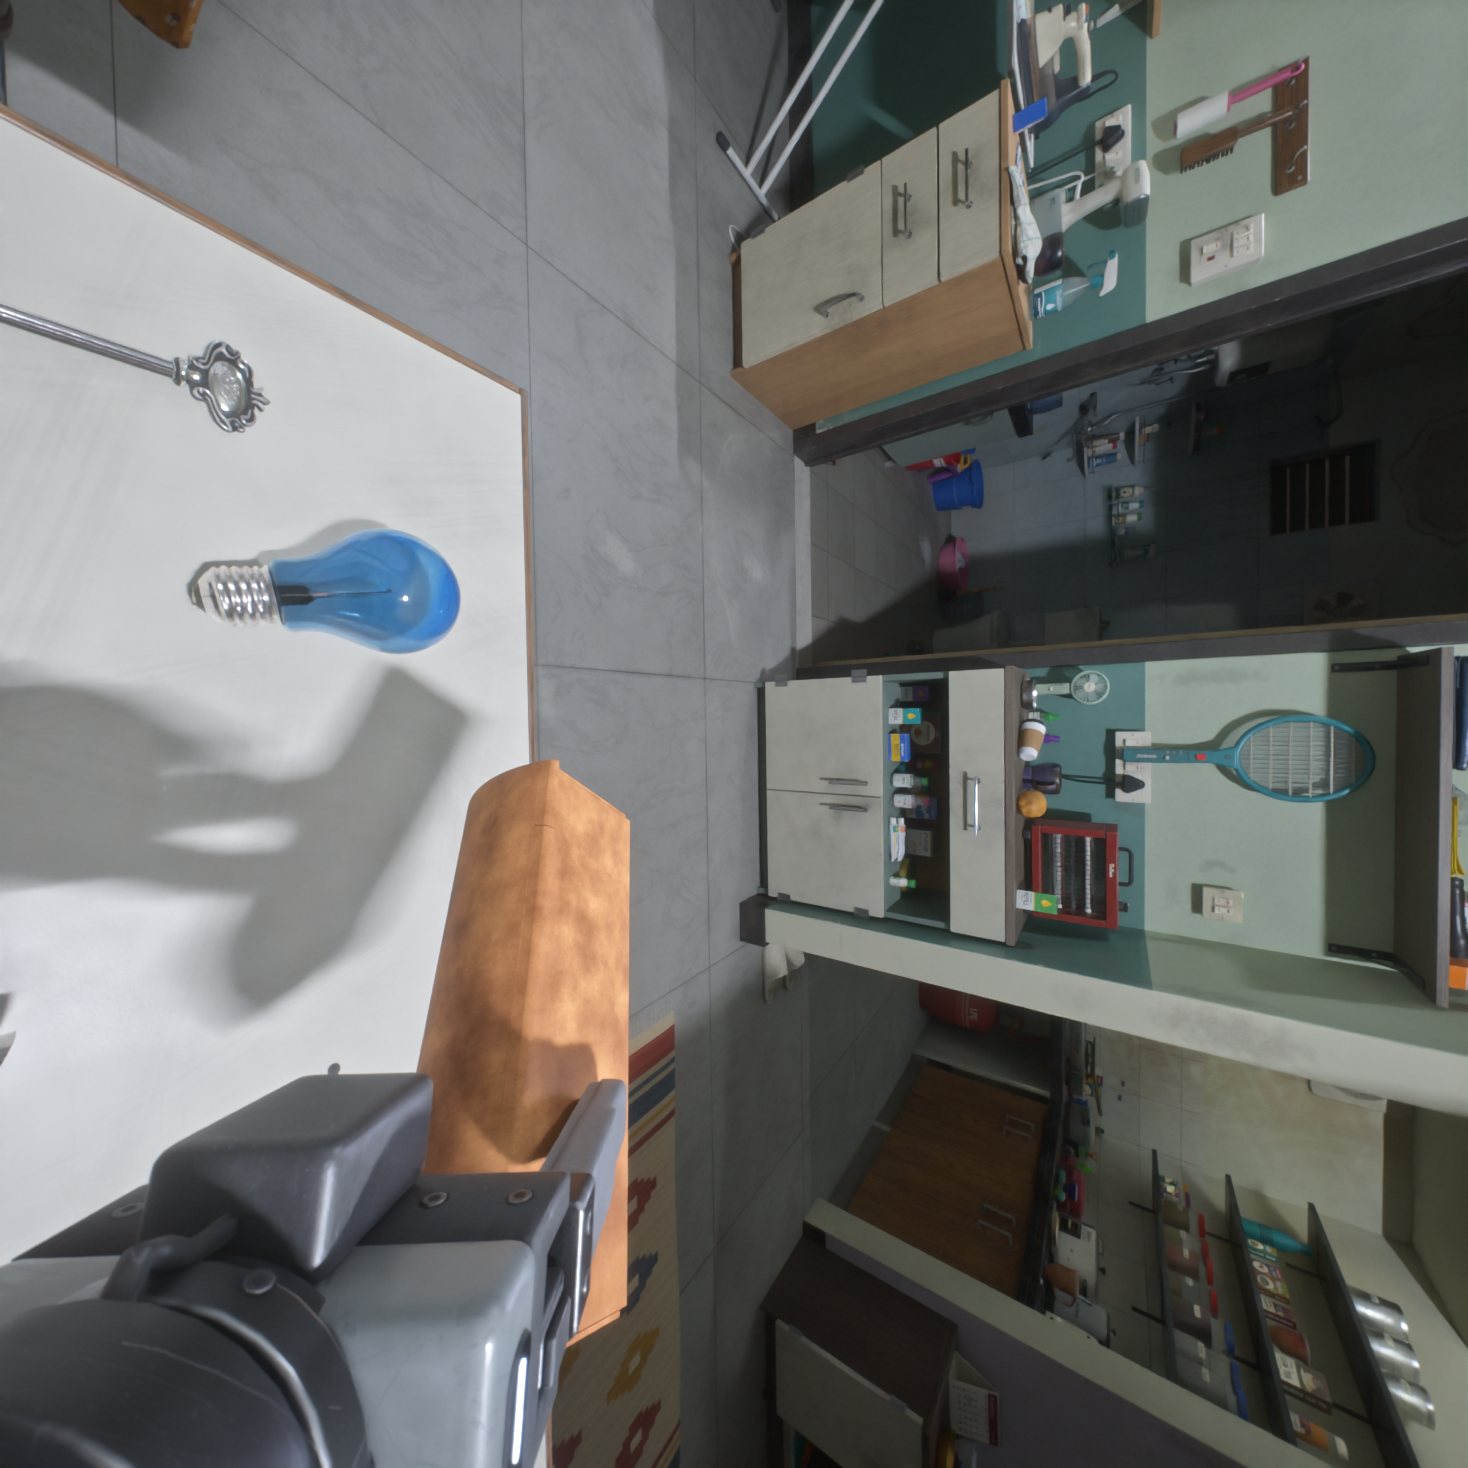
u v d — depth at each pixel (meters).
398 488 0.309
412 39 1.005
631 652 1.461
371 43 0.950
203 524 0.243
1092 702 1.581
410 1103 0.095
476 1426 0.067
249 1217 0.074
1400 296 2.458
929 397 1.893
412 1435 0.067
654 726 1.534
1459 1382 2.154
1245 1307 2.411
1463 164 1.239
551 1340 0.091
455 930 0.184
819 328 1.630
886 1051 3.093
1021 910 1.595
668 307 1.581
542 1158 0.147
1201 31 1.481
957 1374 1.878
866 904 1.722
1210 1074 3.119
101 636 0.219
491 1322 0.071
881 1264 2.088
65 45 0.673
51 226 0.208
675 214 1.605
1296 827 1.420
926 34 1.875
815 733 1.805
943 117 1.852
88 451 0.216
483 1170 0.139
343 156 0.915
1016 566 4.050
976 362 1.781
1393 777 1.324
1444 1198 2.433
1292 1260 2.641
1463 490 2.871
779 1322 1.937
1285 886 1.435
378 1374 0.068
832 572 2.498
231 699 0.251
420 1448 0.066
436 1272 0.077
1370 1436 1.998
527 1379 0.078
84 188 0.215
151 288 0.230
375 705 0.300
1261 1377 2.147
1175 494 3.528
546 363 1.242
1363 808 1.353
